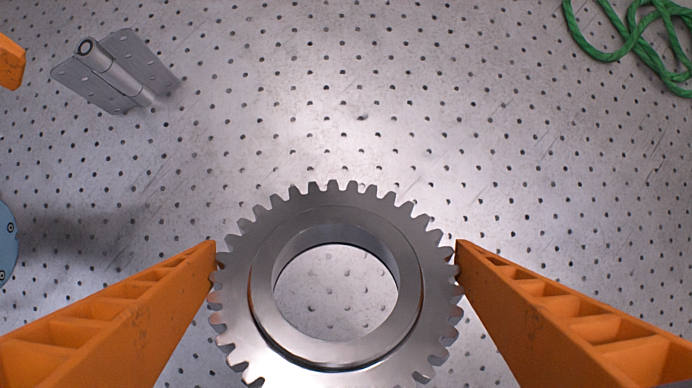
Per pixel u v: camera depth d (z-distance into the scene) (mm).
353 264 445
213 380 429
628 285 442
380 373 131
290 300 440
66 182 454
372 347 131
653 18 474
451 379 431
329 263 445
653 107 469
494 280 120
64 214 449
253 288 141
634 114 467
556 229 450
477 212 452
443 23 477
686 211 458
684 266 444
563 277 444
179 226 449
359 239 166
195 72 469
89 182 454
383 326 134
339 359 128
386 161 458
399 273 144
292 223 155
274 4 479
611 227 450
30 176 454
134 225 448
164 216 450
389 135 461
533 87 469
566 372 75
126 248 445
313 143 460
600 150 461
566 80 471
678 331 434
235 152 458
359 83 468
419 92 467
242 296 145
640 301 440
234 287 147
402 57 472
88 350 69
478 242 448
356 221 155
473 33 476
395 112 464
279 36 474
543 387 84
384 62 471
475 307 136
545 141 461
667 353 68
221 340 136
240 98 465
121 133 461
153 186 454
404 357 134
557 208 453
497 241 448
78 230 447
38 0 484
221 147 459
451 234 449
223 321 140
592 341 83
